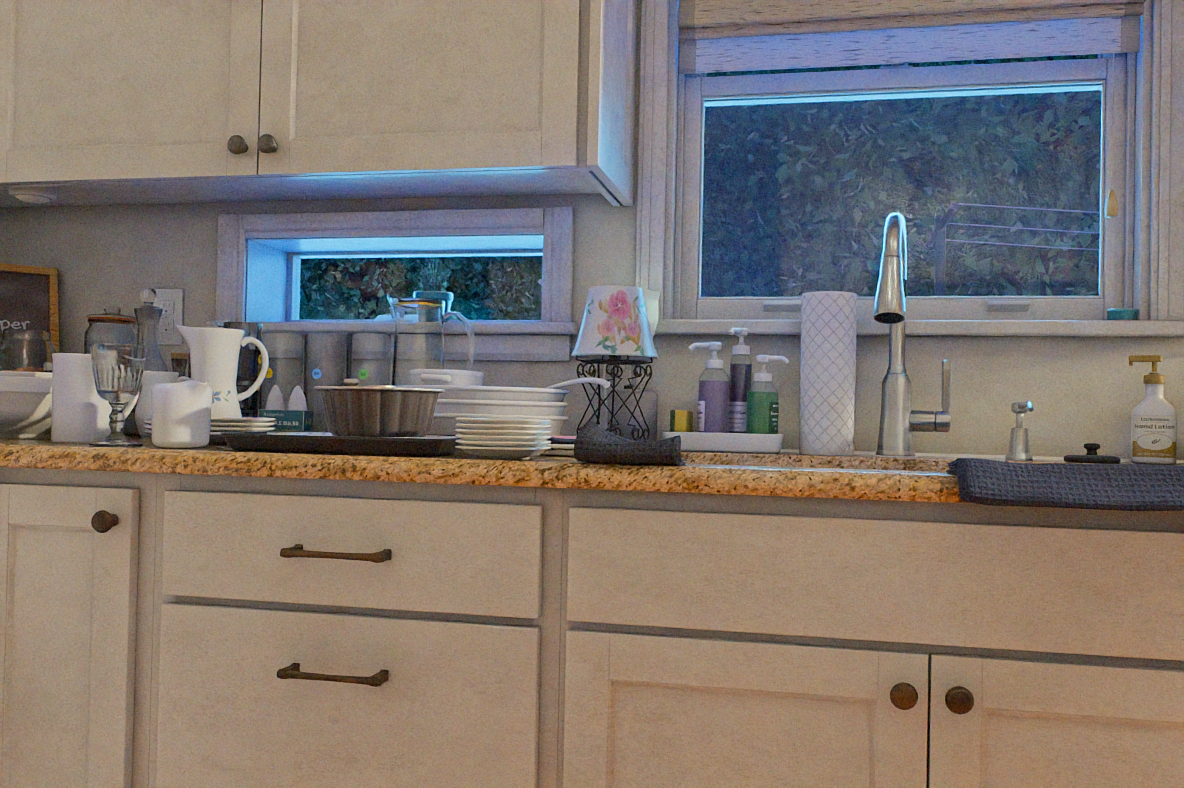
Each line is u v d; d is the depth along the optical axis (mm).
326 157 1727
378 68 1718
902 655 1225
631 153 1917
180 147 1785
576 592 1309
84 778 1460
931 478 1211
